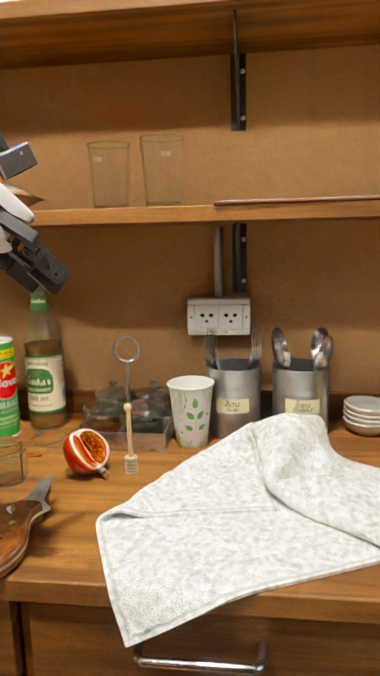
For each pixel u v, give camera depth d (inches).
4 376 36.03
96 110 38.53
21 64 37.63
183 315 40.67
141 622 20.23
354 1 28.67
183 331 40.92
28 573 21.89
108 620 22.06
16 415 37.24
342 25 31.96
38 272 20.98
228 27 31.84
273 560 22.06
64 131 39.10
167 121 38.08
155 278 40.39
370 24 31.92
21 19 29.95
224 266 39.57
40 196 40.25
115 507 25.60
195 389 33.01
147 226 39.70
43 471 31.48
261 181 38.08
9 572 21.99
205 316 38.96
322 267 38.72
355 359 39.72
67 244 40.71
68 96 38.58
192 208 30.56
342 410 39.18
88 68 38.04
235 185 38.36
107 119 38.56
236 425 35.30
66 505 27.40
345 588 20.49
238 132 37.63
